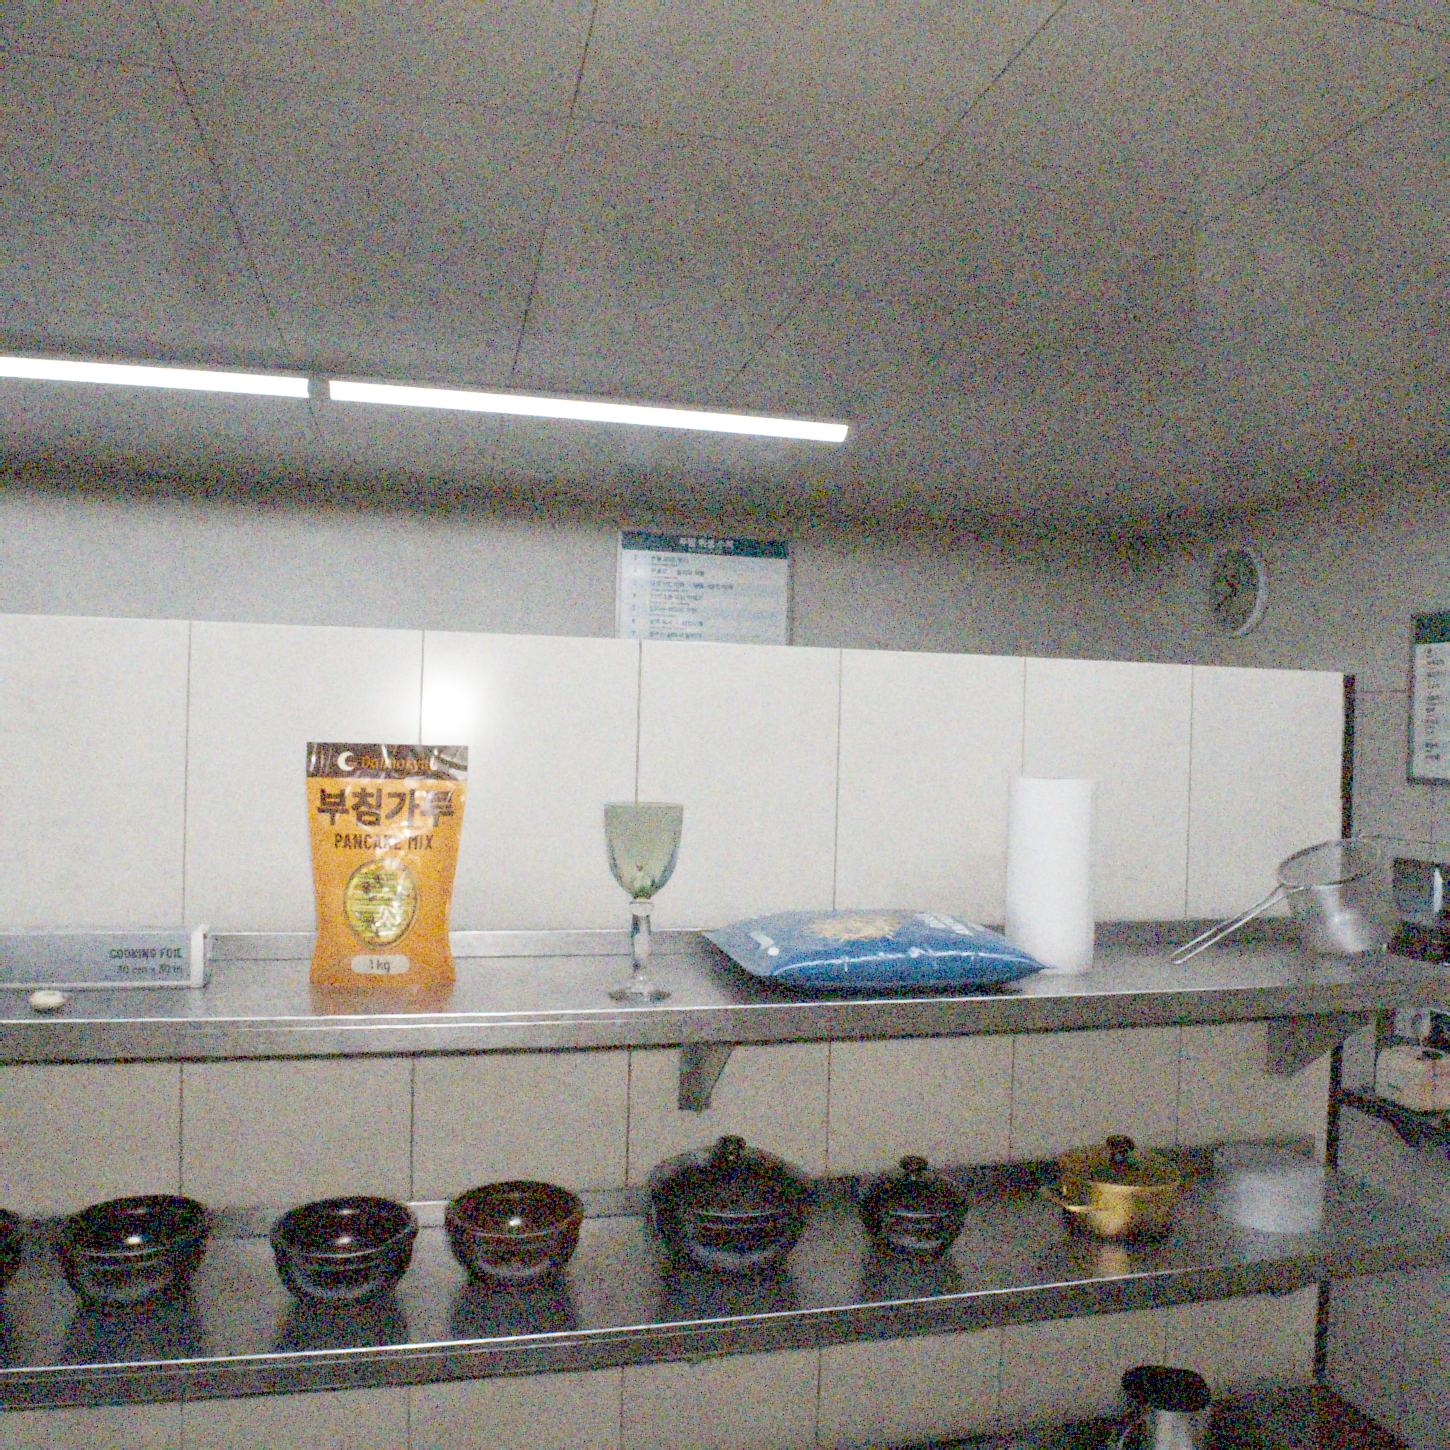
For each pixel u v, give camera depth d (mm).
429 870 1165
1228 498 3419
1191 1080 1542
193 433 2963
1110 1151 1376
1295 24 1130
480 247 1763
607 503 3800
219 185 1560
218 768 1258
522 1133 1336
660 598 3883
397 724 1302
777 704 1405
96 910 1229
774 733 1404
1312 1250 1280
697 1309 1132
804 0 1132
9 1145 1209
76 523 3471
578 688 1349
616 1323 1100
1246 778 1559
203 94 1324
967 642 4151
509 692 1331
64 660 1221
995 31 1171
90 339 2217
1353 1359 3108
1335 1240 1307
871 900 1434
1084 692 1501
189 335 2191
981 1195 1435
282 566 3612
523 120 1380
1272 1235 1321
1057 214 1592
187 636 1250
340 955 1143
